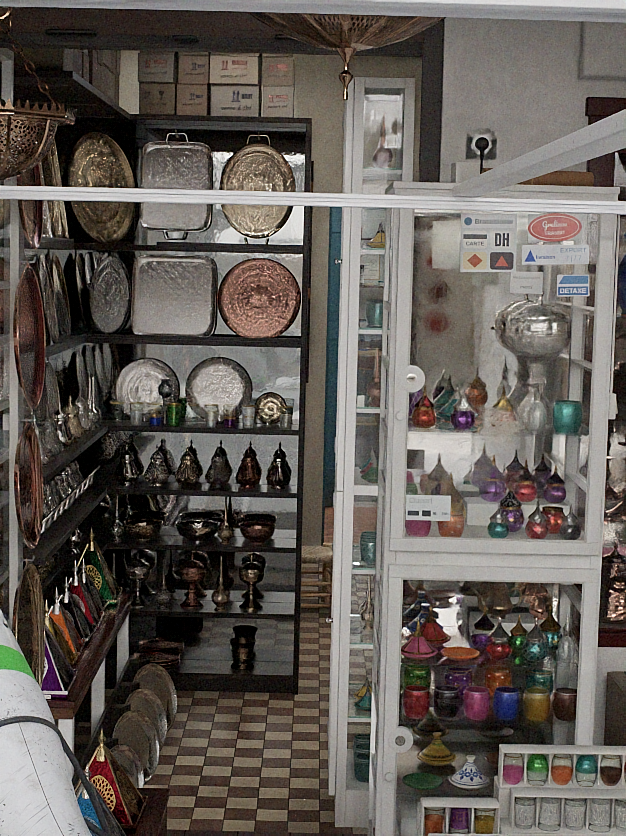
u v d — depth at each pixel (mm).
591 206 2320
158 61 5856
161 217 6072
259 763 5273
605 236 3519
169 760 5280
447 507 3594
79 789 3594
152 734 5132
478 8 444
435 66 3958
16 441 3824
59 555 5775
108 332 6096
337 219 10417
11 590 3866
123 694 5277
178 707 5900
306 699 6050
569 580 3607
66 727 4283
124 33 3990
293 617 6076
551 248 3528
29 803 1297
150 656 6207
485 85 3934
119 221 5975
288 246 6000
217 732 5604
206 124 6016
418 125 8870
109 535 6206
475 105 3939
